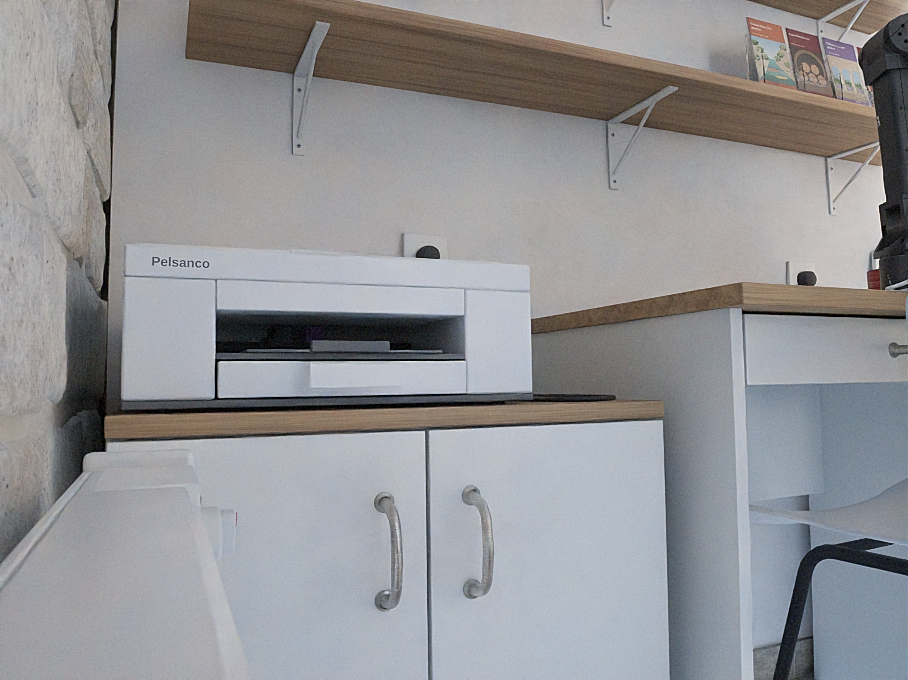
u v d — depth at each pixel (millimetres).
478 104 1293
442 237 1234
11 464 399
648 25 1460
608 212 1385
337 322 828
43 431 545
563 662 758
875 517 936
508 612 738
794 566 1507
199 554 243
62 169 599
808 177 1608
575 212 1356
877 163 1682
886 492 1101
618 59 1143
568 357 1108
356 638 675
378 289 725
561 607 762
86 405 888
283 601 652
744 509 780
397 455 704
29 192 490
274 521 654
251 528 646
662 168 1445
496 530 739
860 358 898
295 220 1149
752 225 1529
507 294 781
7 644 156
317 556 667
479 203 1279
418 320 816
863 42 1723
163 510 327
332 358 704
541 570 756
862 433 1376
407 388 723
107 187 988
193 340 653
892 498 1051
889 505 1011
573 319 1078
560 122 1358
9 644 156
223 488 639
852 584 1387
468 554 725
